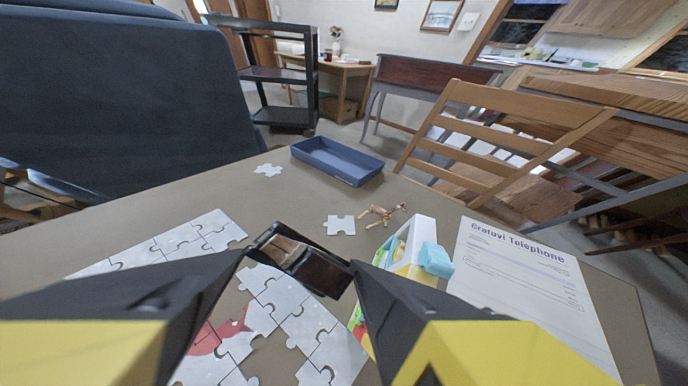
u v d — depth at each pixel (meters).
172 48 0.484
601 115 0.431
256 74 1.468
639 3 2.390
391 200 0.423
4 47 0.342
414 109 2.065
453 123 0.616
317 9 2.042
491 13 1.273
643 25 2.462
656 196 1.071
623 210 1.202
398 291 0.070
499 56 3.575
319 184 0.445
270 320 0.231
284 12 2.336
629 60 2.831
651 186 0.451
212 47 0.534
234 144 0.882
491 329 0.050
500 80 2.487
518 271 0.314
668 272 1.051
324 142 0.574
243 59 3.603
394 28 1.698
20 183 1.150
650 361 0.234
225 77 0.620
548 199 0.809
